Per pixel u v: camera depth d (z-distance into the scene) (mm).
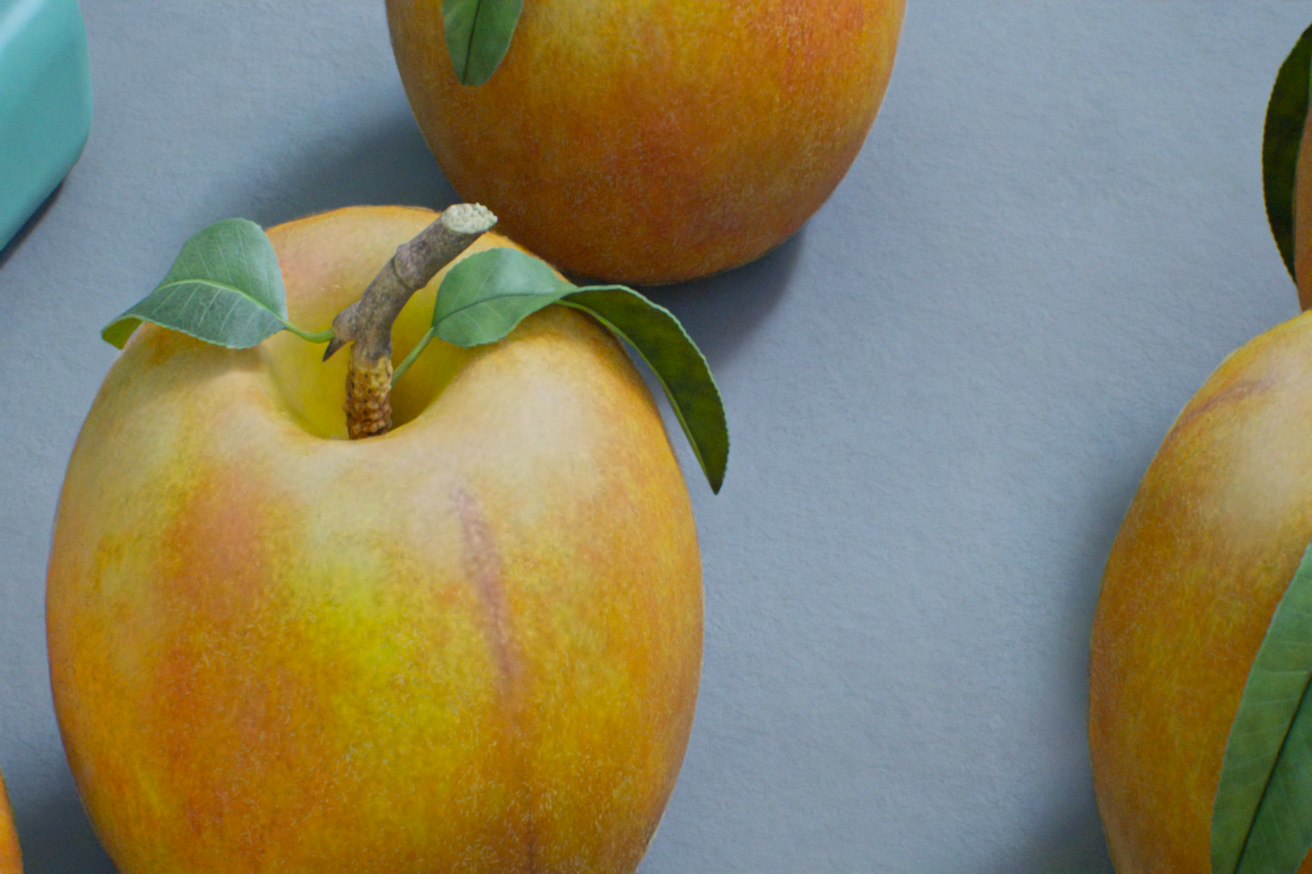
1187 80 501
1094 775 363
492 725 336
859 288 467
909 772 403
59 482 440
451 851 339
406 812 336
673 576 354
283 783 335
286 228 365
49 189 474
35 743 407
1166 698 341
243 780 336
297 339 355
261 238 351
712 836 396
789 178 443
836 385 453
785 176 442
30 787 402
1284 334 356
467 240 342
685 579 358
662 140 430
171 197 483
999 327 461
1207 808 337
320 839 336
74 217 480
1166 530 346
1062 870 391
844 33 437
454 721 334
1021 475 440
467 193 454
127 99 500
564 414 346
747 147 434
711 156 433
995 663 415
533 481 340
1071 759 404
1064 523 433
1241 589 334
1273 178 434
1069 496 437
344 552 333
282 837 337
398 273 344
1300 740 325
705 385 365
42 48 463
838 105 441
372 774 334
